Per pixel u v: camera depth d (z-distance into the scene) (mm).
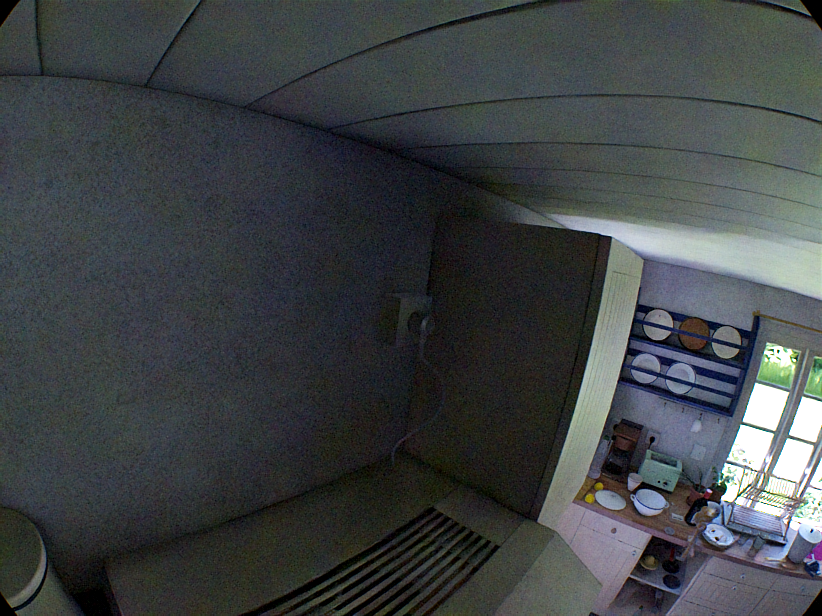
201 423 414
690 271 1864
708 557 1261
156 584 311
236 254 411
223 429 440
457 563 456
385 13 176
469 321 641
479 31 184
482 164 547
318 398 558
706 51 130
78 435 292
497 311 604
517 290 578
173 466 390
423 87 286
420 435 729
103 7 127
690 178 355
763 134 183
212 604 314
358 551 460
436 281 684
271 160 414
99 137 259
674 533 1416
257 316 451
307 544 456
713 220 525
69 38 147
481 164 548
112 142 271
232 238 402
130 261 317
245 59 241
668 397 1878
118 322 318
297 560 422
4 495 210
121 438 334
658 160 334
